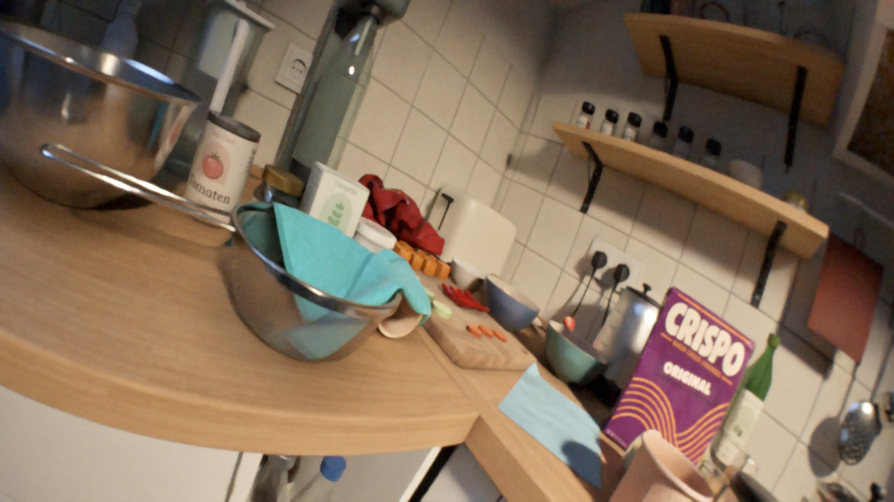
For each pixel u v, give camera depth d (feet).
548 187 3.059
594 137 2.230
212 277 0.945
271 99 2.321
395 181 2.984
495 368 1.380
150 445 0.589
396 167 2.948
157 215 1.068
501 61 3.136
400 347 1.182
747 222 1.309
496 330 1.677
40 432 0.450
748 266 1.312
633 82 2.419
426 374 1.087
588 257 2.504
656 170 1.873
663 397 1.034
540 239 3.009
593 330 2.326
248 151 1.256
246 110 2.264
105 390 0.452
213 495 0.706
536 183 3.195
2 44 0.418
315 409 0.696
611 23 2.692
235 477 0.725
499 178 3.574
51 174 0.606
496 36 3.046
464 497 1.008
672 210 1.941
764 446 0.868
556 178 2.998
